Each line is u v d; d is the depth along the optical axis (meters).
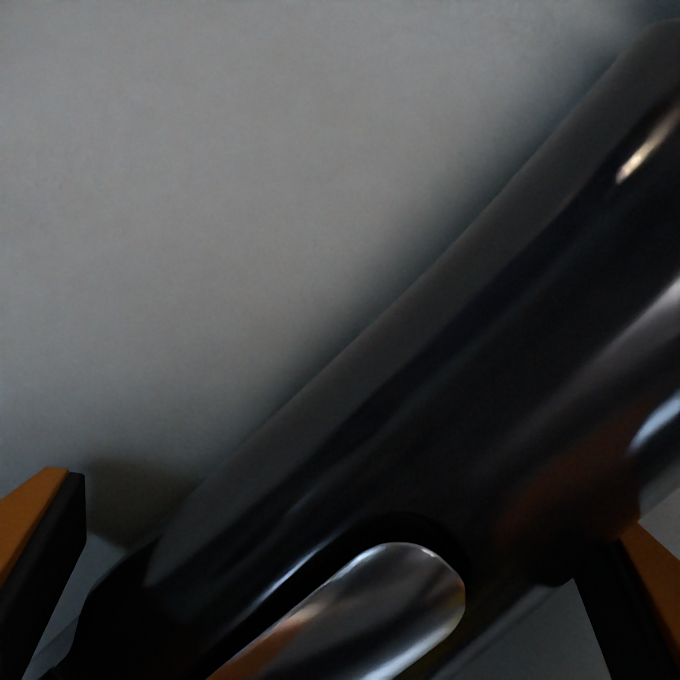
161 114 0.108
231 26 0.107
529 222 0.084
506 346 0.081
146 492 0.115
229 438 0.115
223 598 0.085
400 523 0.085
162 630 0.087
